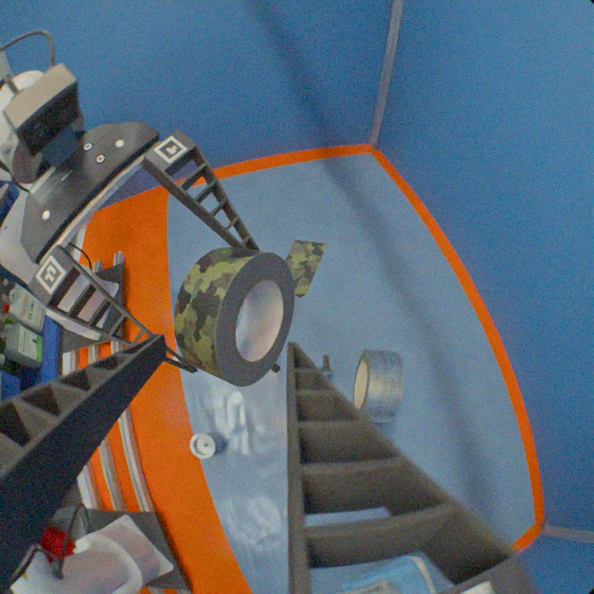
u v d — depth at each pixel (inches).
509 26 5.78
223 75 17.60
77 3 5.22
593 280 8.31
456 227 20.74
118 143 5.58
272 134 25.14
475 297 19.83
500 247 16.19
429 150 20.40
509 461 13.35
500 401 15.73
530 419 14.42
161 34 11.89
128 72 13.73
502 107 10.76
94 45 9.77
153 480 13.77
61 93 2.66
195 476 14.19
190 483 13.93
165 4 9.45
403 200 24.61
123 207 24.98
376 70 19.89
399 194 25.00
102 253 22.22
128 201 25.37
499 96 10.46
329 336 18.56
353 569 10.84
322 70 19.34
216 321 5.12
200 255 21.67
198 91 18.25
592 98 3.93
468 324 18.70
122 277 19.76
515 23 5.20
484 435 14.69
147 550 9.66
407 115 21.01
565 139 7.32
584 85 3.92
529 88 7.82
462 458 14.10
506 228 15.03
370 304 19.61
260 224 23.03
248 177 26.00
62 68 2.40
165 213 24.11
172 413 16.09
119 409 2.95
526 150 10.67
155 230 23.16
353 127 26.54
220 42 14.51
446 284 20.35
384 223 23.13
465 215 19.10
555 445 11.10
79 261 21.92
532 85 7.46
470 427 15.10
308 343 18.36
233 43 14.95
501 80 9.48
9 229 8.72
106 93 14.40
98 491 12.63
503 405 15.55
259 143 25.74
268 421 16.02
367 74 20.29
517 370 16.19
